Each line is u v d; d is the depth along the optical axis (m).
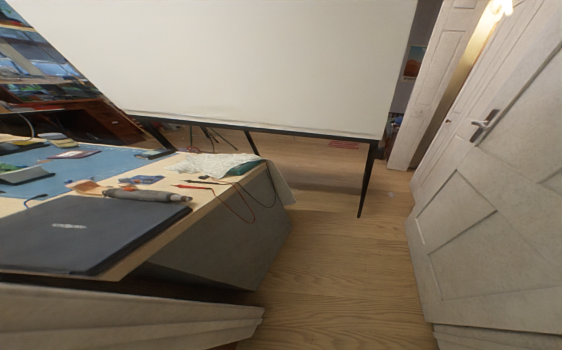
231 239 0.632
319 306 0.850
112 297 0.262
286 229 1.161
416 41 2.702
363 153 2.817
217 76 0.610
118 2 0.474
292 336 0.742
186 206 0.426
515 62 0.746
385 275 1.021
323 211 1.472
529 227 0.416
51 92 1.786
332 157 2.546
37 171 0.493
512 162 0.507
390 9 0.446
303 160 2.357
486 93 0.902
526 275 0.416
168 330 0.343
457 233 0.690
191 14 0.483
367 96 0.626
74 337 0.219
